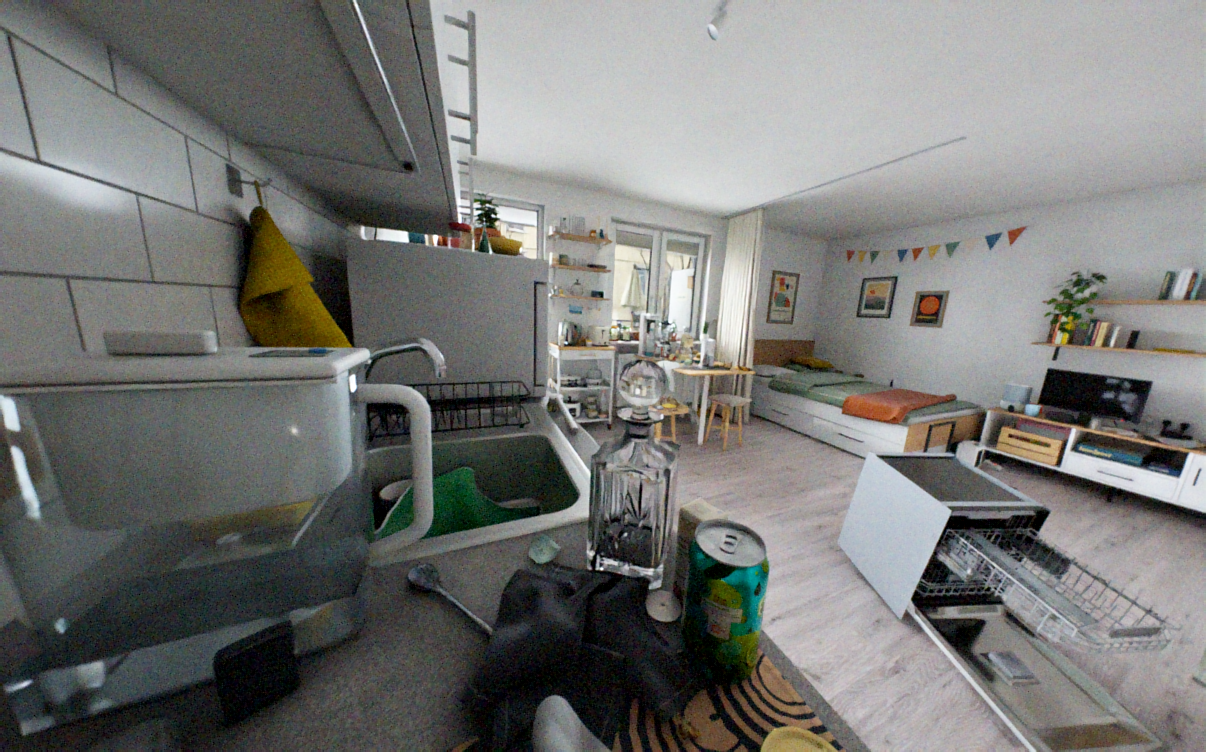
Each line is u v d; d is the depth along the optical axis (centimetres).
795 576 163.0
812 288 491.8
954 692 115.1
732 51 148.2
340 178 74.3
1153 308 256.4
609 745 23.7
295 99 44.7
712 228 401.9
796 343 490.9
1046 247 303.1
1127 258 266.0
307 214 81.0
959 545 122.5
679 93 178.5
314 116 48.8
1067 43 134.3
